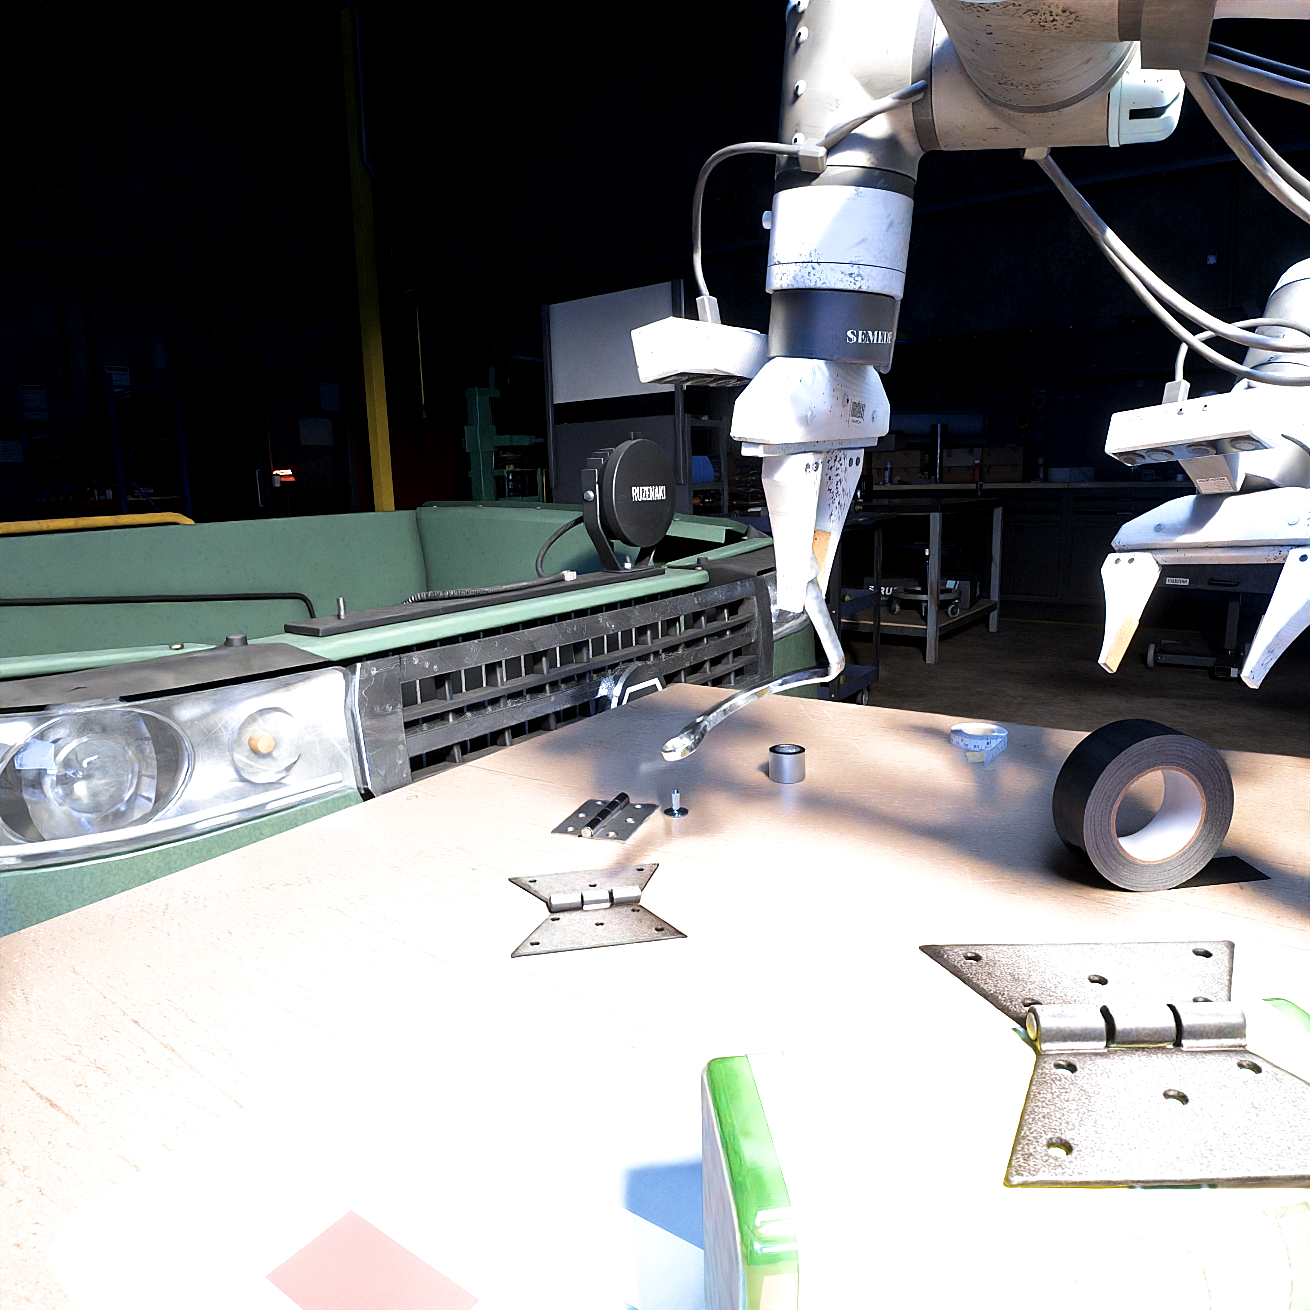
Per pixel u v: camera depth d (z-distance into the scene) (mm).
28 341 7115
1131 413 491
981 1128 201
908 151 358
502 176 9941
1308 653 4628
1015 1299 183
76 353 7436
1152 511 535
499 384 4385
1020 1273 182
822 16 341
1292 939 470
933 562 4577
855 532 7593
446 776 806
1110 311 6636
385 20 8984
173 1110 367
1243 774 733
